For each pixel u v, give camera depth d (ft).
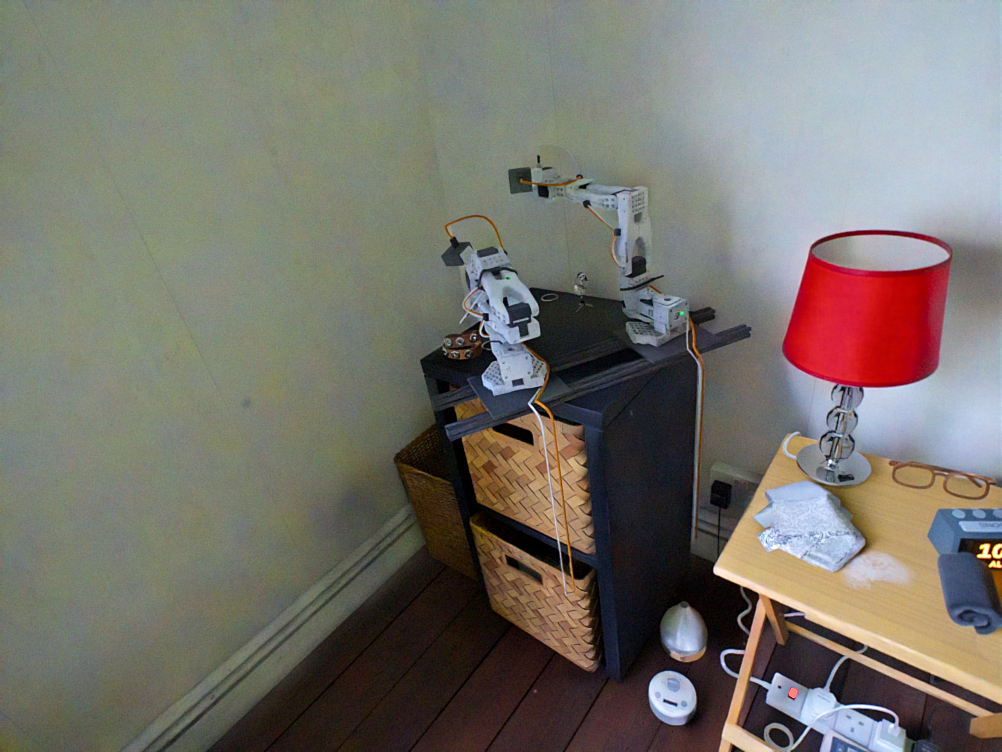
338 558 4.871
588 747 3.816
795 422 3.828
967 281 2.834
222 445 3.810
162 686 3.873
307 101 3.720
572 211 4.117
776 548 2.718
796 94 2.897
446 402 3.094
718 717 3.850
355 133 4.051
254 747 4.170
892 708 3.730
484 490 4.017
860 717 3.618
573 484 3.327
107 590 3.447
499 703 4.167
